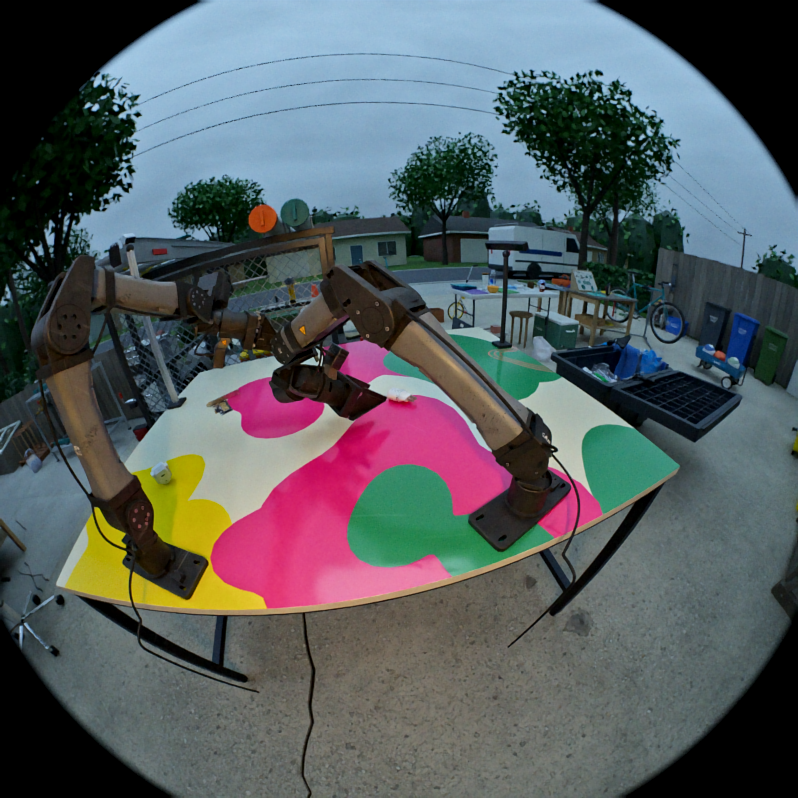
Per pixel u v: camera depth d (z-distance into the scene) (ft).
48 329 0.462
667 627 1.997
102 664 1.564
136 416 8.139
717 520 3.003
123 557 1.019
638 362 5.938
